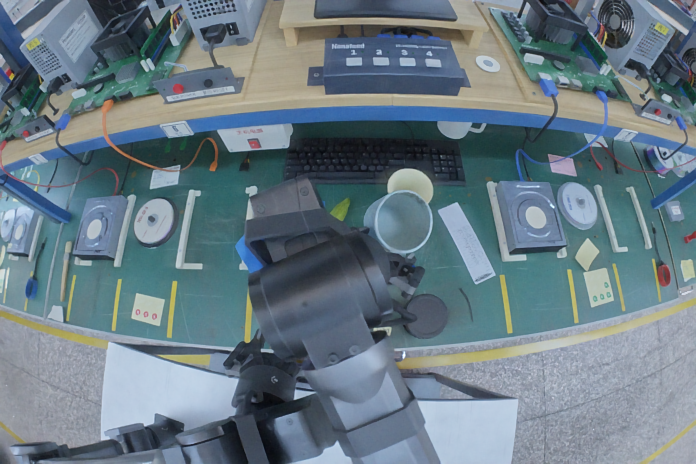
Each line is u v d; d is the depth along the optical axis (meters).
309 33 0.412
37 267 0.632
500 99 0.356
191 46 0.405
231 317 0.595
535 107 0.358
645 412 1.033
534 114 0.374
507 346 1.267
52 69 0.356
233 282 0.623
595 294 0.591
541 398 1.159
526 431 1.103
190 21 0.344
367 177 0.693
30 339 1.235
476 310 0.593
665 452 0.869
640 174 0.723
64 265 0.627
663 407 1.015
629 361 1.173
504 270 0.623
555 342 1.257
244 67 0.373
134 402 0.531
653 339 1.199
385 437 0.143
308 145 0.736
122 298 0.606
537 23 0.376
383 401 0.150
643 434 0.976
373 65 0.331
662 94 0.367
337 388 0.144
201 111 0.362
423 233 0.441
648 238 0.625
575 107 0.350
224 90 0.345
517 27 0.397
